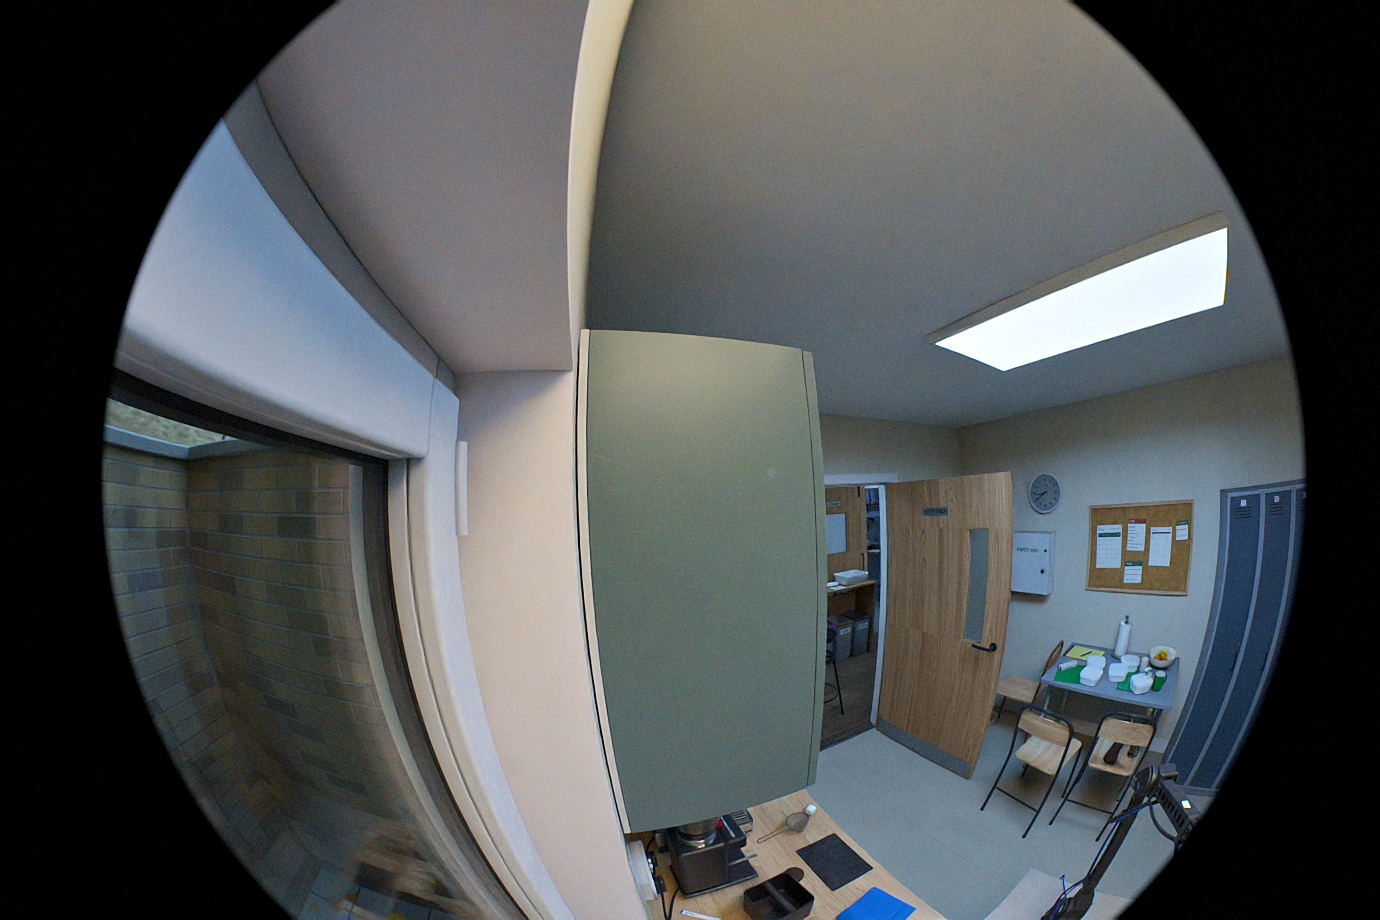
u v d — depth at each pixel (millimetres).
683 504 437
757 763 440
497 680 296
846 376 1564
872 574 6537
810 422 503
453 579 244
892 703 2217
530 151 94
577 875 280
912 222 547
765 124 364
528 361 308
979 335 946
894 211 526
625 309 937
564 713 313
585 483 404
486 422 315
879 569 6580
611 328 1044
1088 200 281
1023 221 434
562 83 65
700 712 422
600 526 405
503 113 71
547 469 331
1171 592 836
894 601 2336
